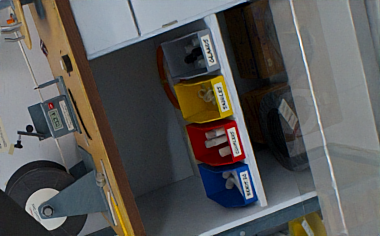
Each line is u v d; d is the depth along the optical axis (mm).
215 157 1699
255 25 1863
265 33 1839
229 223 1592
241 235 1710
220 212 1691
